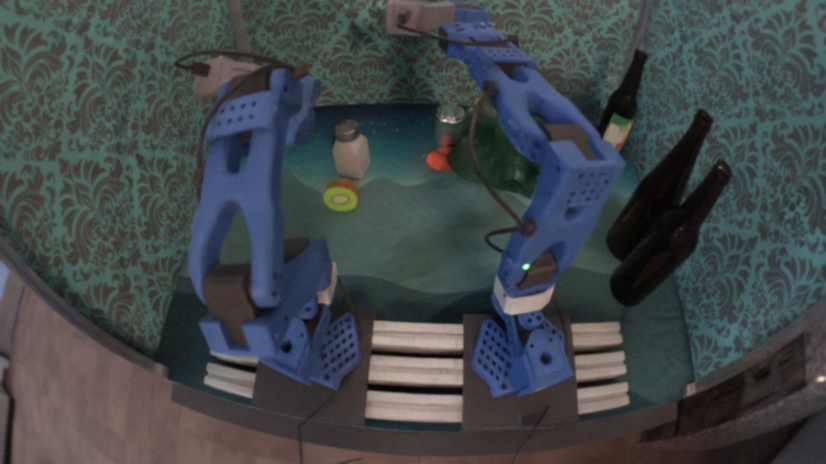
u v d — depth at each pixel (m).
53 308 0.156
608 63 0.529
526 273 0.269
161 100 0.345
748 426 0.400
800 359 0.236
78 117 0.180
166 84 0.345
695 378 0.340
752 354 0.210
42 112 0.109
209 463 0.867
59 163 0.165
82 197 0.219
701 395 0.634
